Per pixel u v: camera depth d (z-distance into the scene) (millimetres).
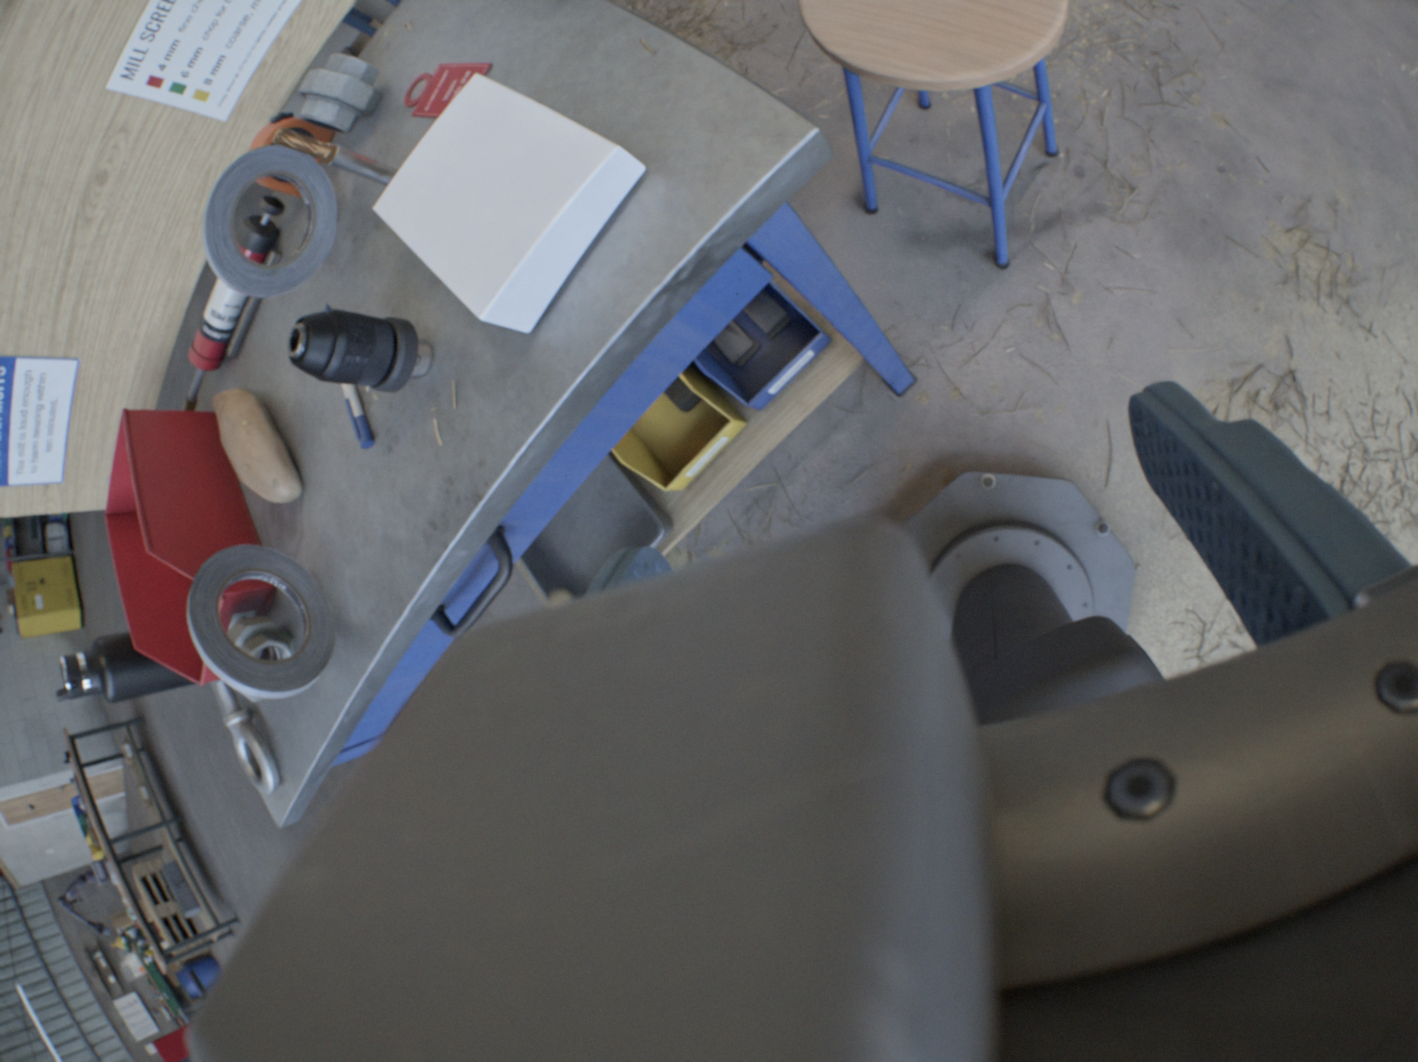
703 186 284
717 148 280
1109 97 862
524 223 282
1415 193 583
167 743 3068
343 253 403
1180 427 82
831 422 1136
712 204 283
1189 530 85
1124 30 817
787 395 970
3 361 288
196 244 433
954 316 1033
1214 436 74
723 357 1001
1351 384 736
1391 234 640
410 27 374
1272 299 793
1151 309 895
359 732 619
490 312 290
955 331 1037
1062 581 872
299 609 407
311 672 379
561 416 336
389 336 316
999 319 1005
